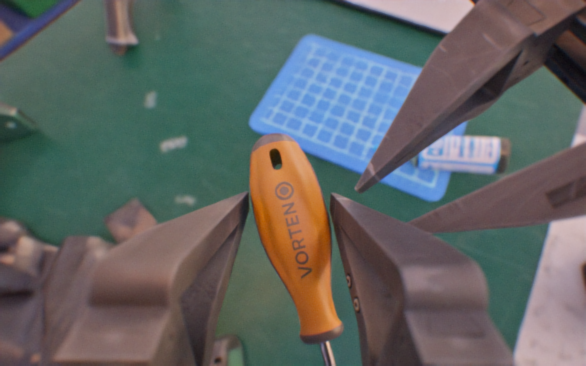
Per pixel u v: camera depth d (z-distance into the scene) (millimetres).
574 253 482
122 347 62
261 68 516
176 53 538
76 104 499
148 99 497
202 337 98
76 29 575
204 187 427
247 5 584
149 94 502
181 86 506
